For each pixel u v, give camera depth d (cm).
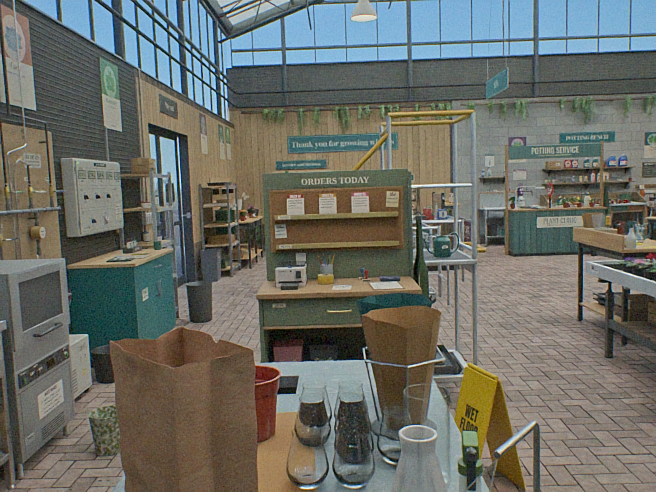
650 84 1392.7
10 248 425.5
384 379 147.9
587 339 563.9
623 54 1386.5
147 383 102.2
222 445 103.2
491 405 282.9
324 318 332.7
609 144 1398.7
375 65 1397.6
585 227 620.7
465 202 1418.0
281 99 1409.1
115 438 349.7
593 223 613.7
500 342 563.3
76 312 521.0
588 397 415.9
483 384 290.8
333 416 165.0
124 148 668.9
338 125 1405.6
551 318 651.6
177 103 903.3
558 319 645.8
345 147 1407.3
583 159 1403.3
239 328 655.3
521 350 534.6
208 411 101.9
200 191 1018.5
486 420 283.8
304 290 335.9
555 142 1400.1
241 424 104.3
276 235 371.8
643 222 1347.3
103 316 521.0
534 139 1400.1
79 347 445.9
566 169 1384.0
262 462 138.9
